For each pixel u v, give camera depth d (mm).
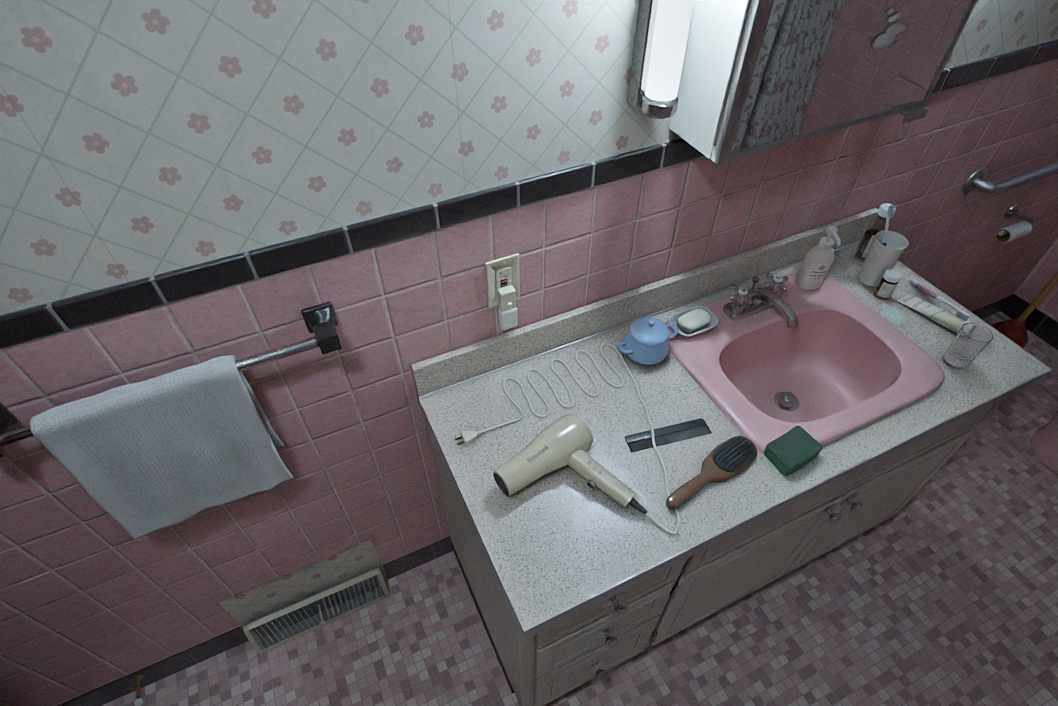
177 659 1621
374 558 1736
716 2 920
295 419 1206
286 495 1356
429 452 1484
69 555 1190
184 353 992
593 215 1182
